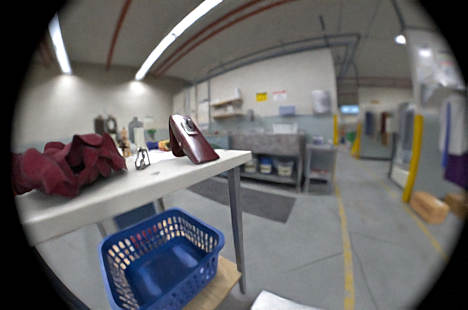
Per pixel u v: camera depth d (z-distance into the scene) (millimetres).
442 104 481
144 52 2253
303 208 1419
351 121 7937
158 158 350
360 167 2620
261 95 2428
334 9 1237
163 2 1113
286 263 741
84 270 388
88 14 654
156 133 3788
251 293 543
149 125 3554
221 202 1683
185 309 291
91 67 1778
